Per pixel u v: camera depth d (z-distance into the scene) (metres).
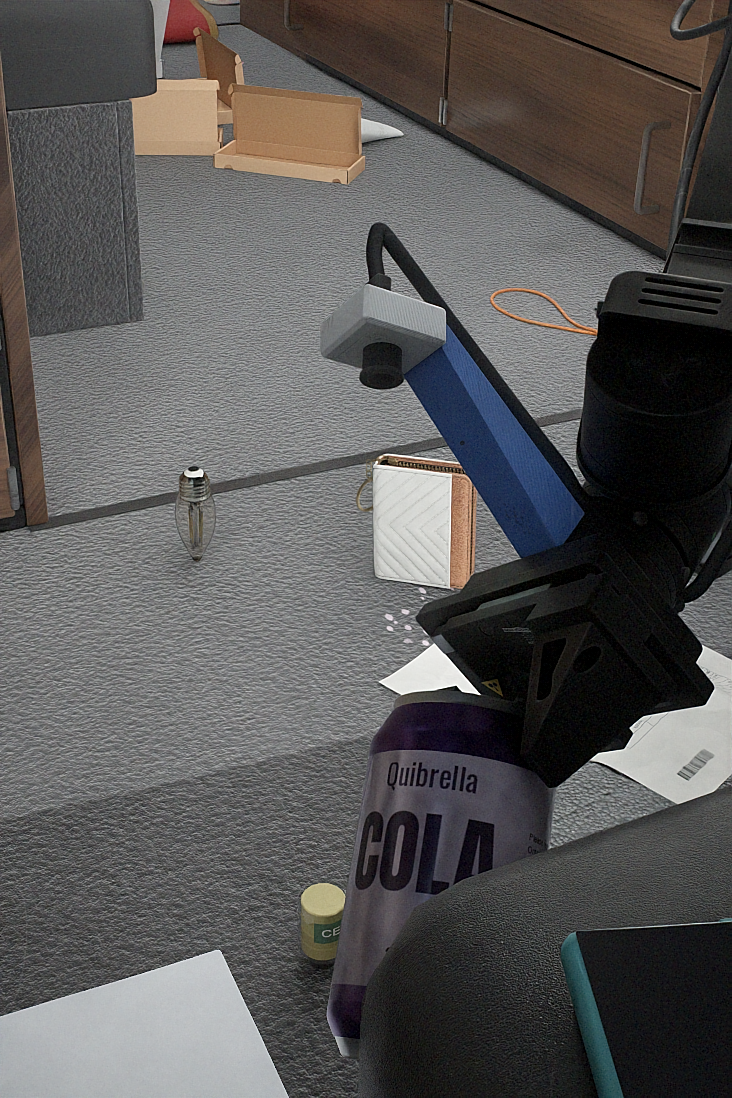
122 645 1.081
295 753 0.978
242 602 1.135
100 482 1.296
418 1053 0.298
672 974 0.277
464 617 0.513
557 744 0.456
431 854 0.444
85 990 0.796
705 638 1.111
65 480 1.297
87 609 1.121
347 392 1.474
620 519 0.529
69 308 1.573
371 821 0.462
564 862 0.326
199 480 1.134
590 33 1.879
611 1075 0.258
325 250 1.837
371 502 1.279
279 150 2.171
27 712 1.008
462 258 1.826
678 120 1.722
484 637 0.507
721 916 0.308
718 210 0.667
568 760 0.457
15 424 1.172
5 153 1.053
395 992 0.310
